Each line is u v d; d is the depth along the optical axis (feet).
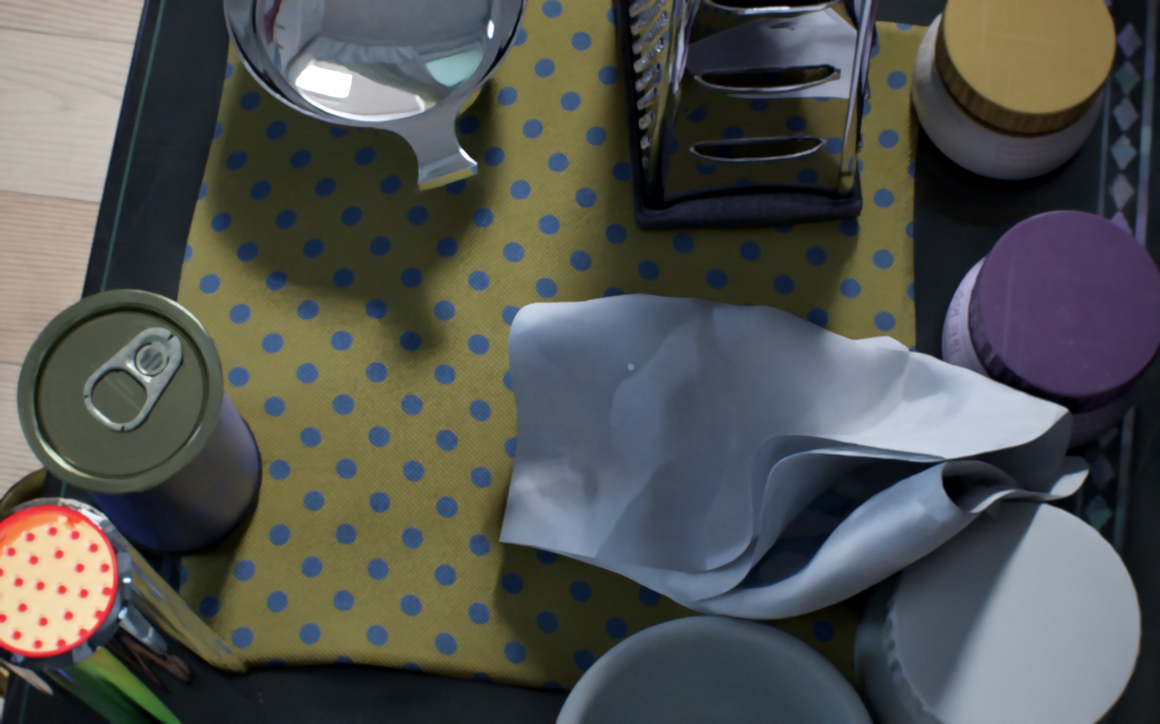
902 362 2.610
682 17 2.337
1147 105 2.826
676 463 2.510
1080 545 2.449
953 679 2.407
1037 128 2.651
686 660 2.509
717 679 2.542
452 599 2.625
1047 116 2.630
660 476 2.502
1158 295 2.555
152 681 2.194
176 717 2.300
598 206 2.758
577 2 2.829
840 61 2.441
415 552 2.640
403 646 2.604
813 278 2.737
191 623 2.277
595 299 2.550
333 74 2.774
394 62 2.786
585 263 2.738
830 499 2.591
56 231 5.212
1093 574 2.440
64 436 2.369
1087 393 2.523
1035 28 2.649
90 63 5.327
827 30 2.382
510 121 2.786
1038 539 2.450
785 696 2.528
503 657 2.607
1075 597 2.433
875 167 2.776
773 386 2.545
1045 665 2.413
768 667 2.509
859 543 2.386
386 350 2.705
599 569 2.638
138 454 2.361
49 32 5.347
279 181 2.759
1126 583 2.438
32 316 5.156
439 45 2.788
